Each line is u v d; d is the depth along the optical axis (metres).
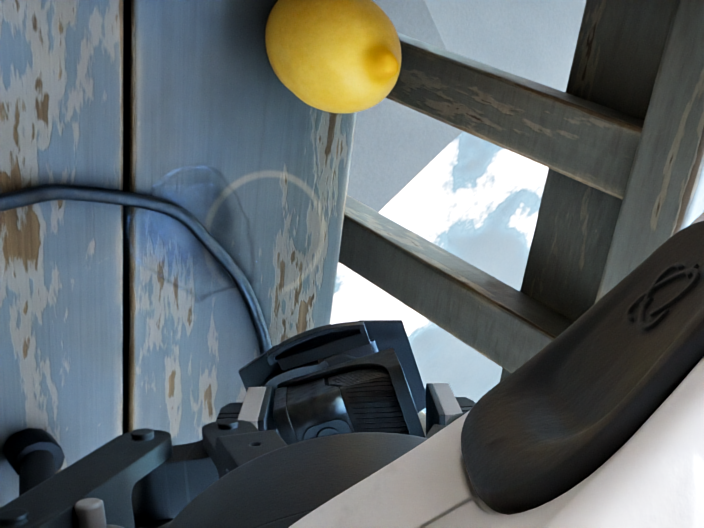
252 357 0.518
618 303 0.074
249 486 0.116
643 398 0.058
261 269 0.494
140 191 0.424
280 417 0.225
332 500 0.076
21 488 0.415
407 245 0.563
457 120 0.496
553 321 0.501
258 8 0.422
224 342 0.500
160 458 0.194
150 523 0.198
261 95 0.444
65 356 0.437
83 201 0.408
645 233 0.383
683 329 0.061
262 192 0.471
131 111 0.405
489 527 0.058
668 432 0.055
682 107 0.358
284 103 0.455
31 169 0.385
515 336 0.497
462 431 0.072
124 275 0.447
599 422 0.058
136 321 0.455
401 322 0.287
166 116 0.416
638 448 0.055
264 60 0.437
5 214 0.387
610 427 0.057
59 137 0.387
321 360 0.277
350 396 0.228
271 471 0.119
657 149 0.371
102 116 0.396
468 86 0.485
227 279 0.481
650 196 0.378
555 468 0.057
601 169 0.432
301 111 0.464
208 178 0.446
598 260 0.492
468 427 0.072
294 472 0.116
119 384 0.465
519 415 0.069
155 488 0.196
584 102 0.455
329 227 0.513
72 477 0.172
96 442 0.472
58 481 0.170
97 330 0.442
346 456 0.119
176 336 0.476
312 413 0.226
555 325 0.495
